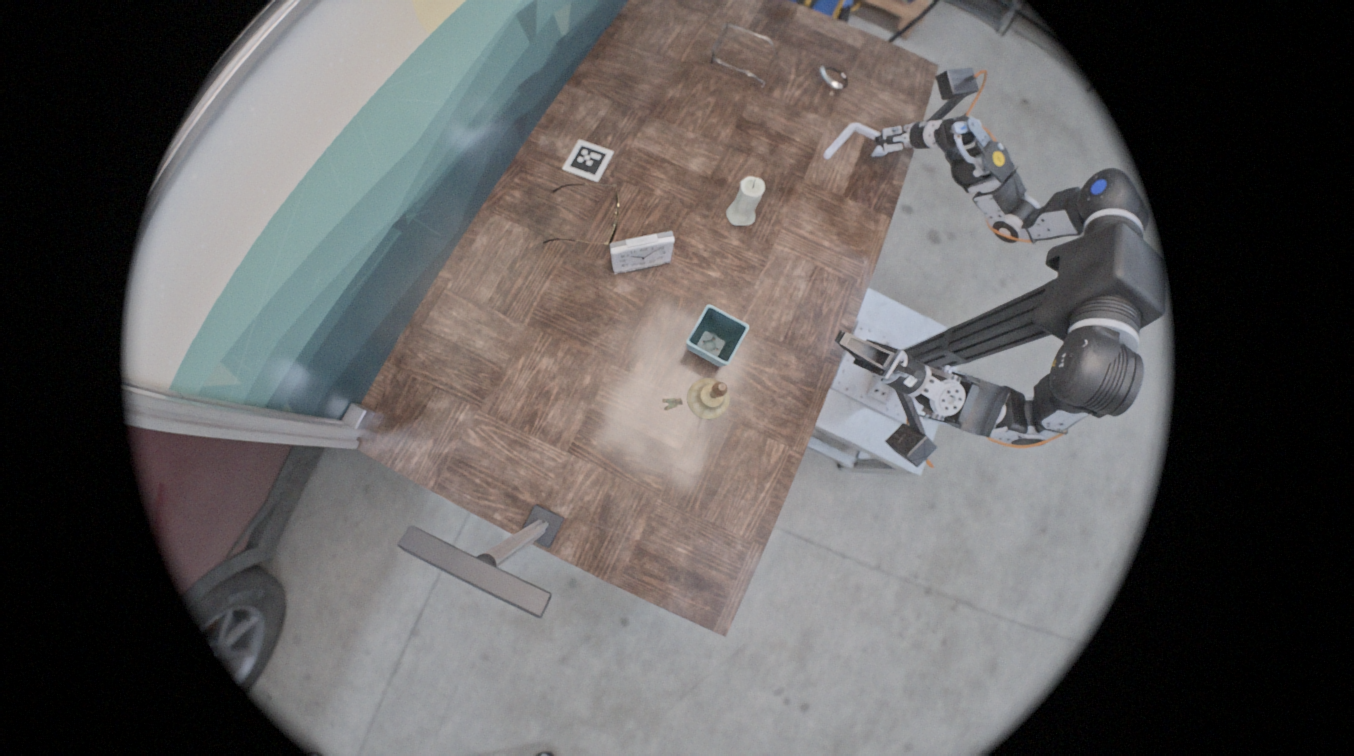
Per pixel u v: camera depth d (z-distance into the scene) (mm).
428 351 889
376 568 1531
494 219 956
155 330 413
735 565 813
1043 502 1625
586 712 1443
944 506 1620
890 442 719
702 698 1461
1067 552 1580
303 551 1533
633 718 1442
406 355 886
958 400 654
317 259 613
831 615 1530
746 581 807
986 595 1546
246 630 1260
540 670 1472
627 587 801
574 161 991
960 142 746
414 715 1419
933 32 2156
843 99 1049
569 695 1455
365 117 576
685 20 1095
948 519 1609
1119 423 1702
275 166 484
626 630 1509
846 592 1548
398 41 559
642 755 1413
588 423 865
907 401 673
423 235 822
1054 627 1512
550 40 891
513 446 852
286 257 560
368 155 614
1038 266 1854
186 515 879
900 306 1288
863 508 1615
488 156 897
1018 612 1530
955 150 814
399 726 1407
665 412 872
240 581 1171
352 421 820
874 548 1584
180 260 416
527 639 1494
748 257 948
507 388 876
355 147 585
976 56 2132
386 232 726
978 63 2120
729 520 831
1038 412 638
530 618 1510
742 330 840
